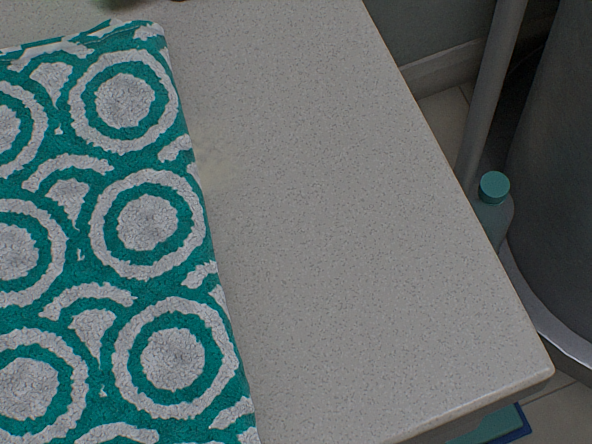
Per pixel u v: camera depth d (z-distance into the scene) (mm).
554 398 1487
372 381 573
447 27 1538
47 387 553
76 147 609
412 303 590
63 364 559
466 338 582
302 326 585
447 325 585
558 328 1522
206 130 632
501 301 590
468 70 1650
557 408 1481
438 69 1610
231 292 593
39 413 547
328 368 576
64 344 563
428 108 1664
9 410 548
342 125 632
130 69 621
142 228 588
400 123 633
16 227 589
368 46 653
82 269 581
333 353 579
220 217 610
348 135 630
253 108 637
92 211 593
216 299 571
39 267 581
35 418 546
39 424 545
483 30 1587
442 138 1644
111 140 610
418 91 1645
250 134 631
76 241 587
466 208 612
